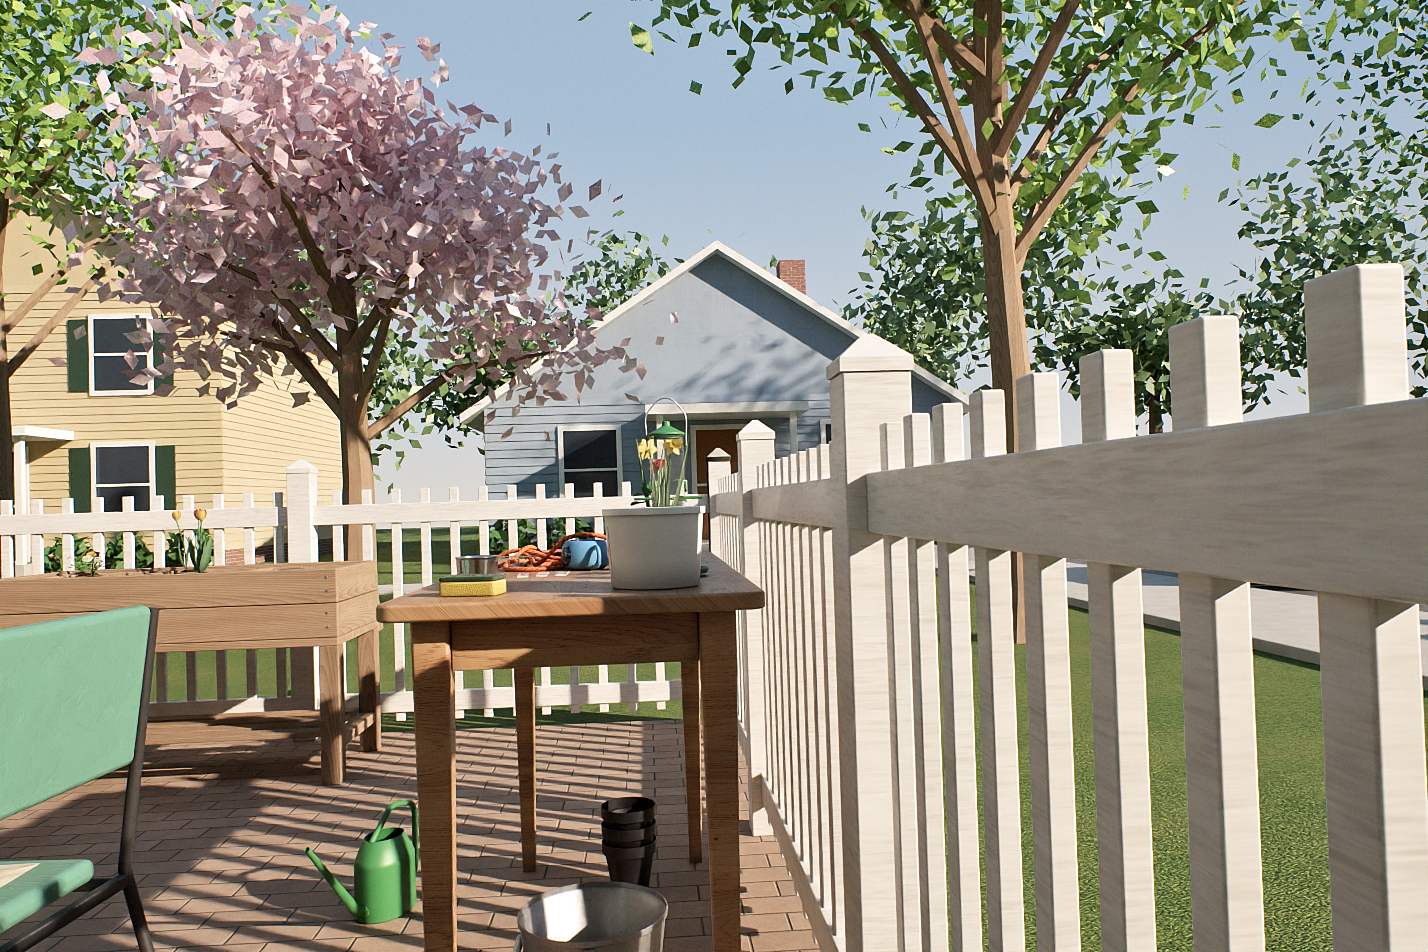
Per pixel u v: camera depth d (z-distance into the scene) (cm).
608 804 261.0
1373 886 45.3
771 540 260.4
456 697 442.5
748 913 239.1
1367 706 45.4
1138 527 64.3
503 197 790.2
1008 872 95.1
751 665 294.6
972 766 107.9
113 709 149.8
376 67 818.5
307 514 437.3
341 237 785.3
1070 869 82.5
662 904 186.0
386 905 240.6
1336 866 47.7
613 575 167.8
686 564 165.7
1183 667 60.9
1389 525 42.6
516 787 352.8
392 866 242.0
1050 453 77.9
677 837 294.9
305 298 926.0
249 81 727.4
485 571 185.1
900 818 132.9
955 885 108.7
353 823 317.7
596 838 296.2
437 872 156.1
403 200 919.5
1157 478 61.8
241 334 872.6
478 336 845.1
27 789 132.6
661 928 178.5
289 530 436.7
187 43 629.7
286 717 397.5
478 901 251.5
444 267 779.3
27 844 306.9
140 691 156.5
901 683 133.3
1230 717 57.5
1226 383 58.0
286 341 876.4
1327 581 46.6
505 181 1015.2
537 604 153.0
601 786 350.7
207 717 402.3
